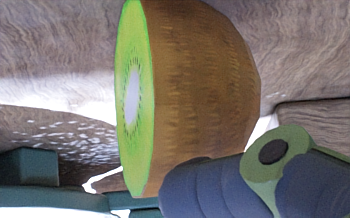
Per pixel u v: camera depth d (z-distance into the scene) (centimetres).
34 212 33.8
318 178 10.6
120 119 19.6
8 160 34.4
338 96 30.1
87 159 38.4
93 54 22.6
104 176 43.8
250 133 17.0
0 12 18.7
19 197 32.2
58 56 22.4
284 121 29.7
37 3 18.4
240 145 16.7
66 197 34.0
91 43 21.6
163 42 15.6
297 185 10.9
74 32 20.6
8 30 20.0
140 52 16.5
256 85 17.1
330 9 20.5
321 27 21.9
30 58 22.4
